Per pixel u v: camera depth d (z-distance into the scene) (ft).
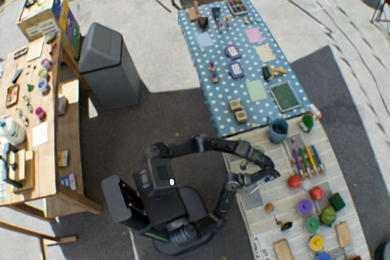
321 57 8.749
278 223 4.402
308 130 4.997
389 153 6.834
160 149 4.494
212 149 4.800
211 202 7.028
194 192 6.387
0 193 4.946
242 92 5.702
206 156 7.639
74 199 5.796
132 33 10.344
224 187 4.208
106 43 6.771
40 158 5.237
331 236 4.126
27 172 5.016
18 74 6.499
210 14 6.955
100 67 6.917
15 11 13.326
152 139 8.085
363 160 6.901
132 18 10.806
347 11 9.776
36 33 8.150
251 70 5.938
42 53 6.801
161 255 6.515
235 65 5.975
